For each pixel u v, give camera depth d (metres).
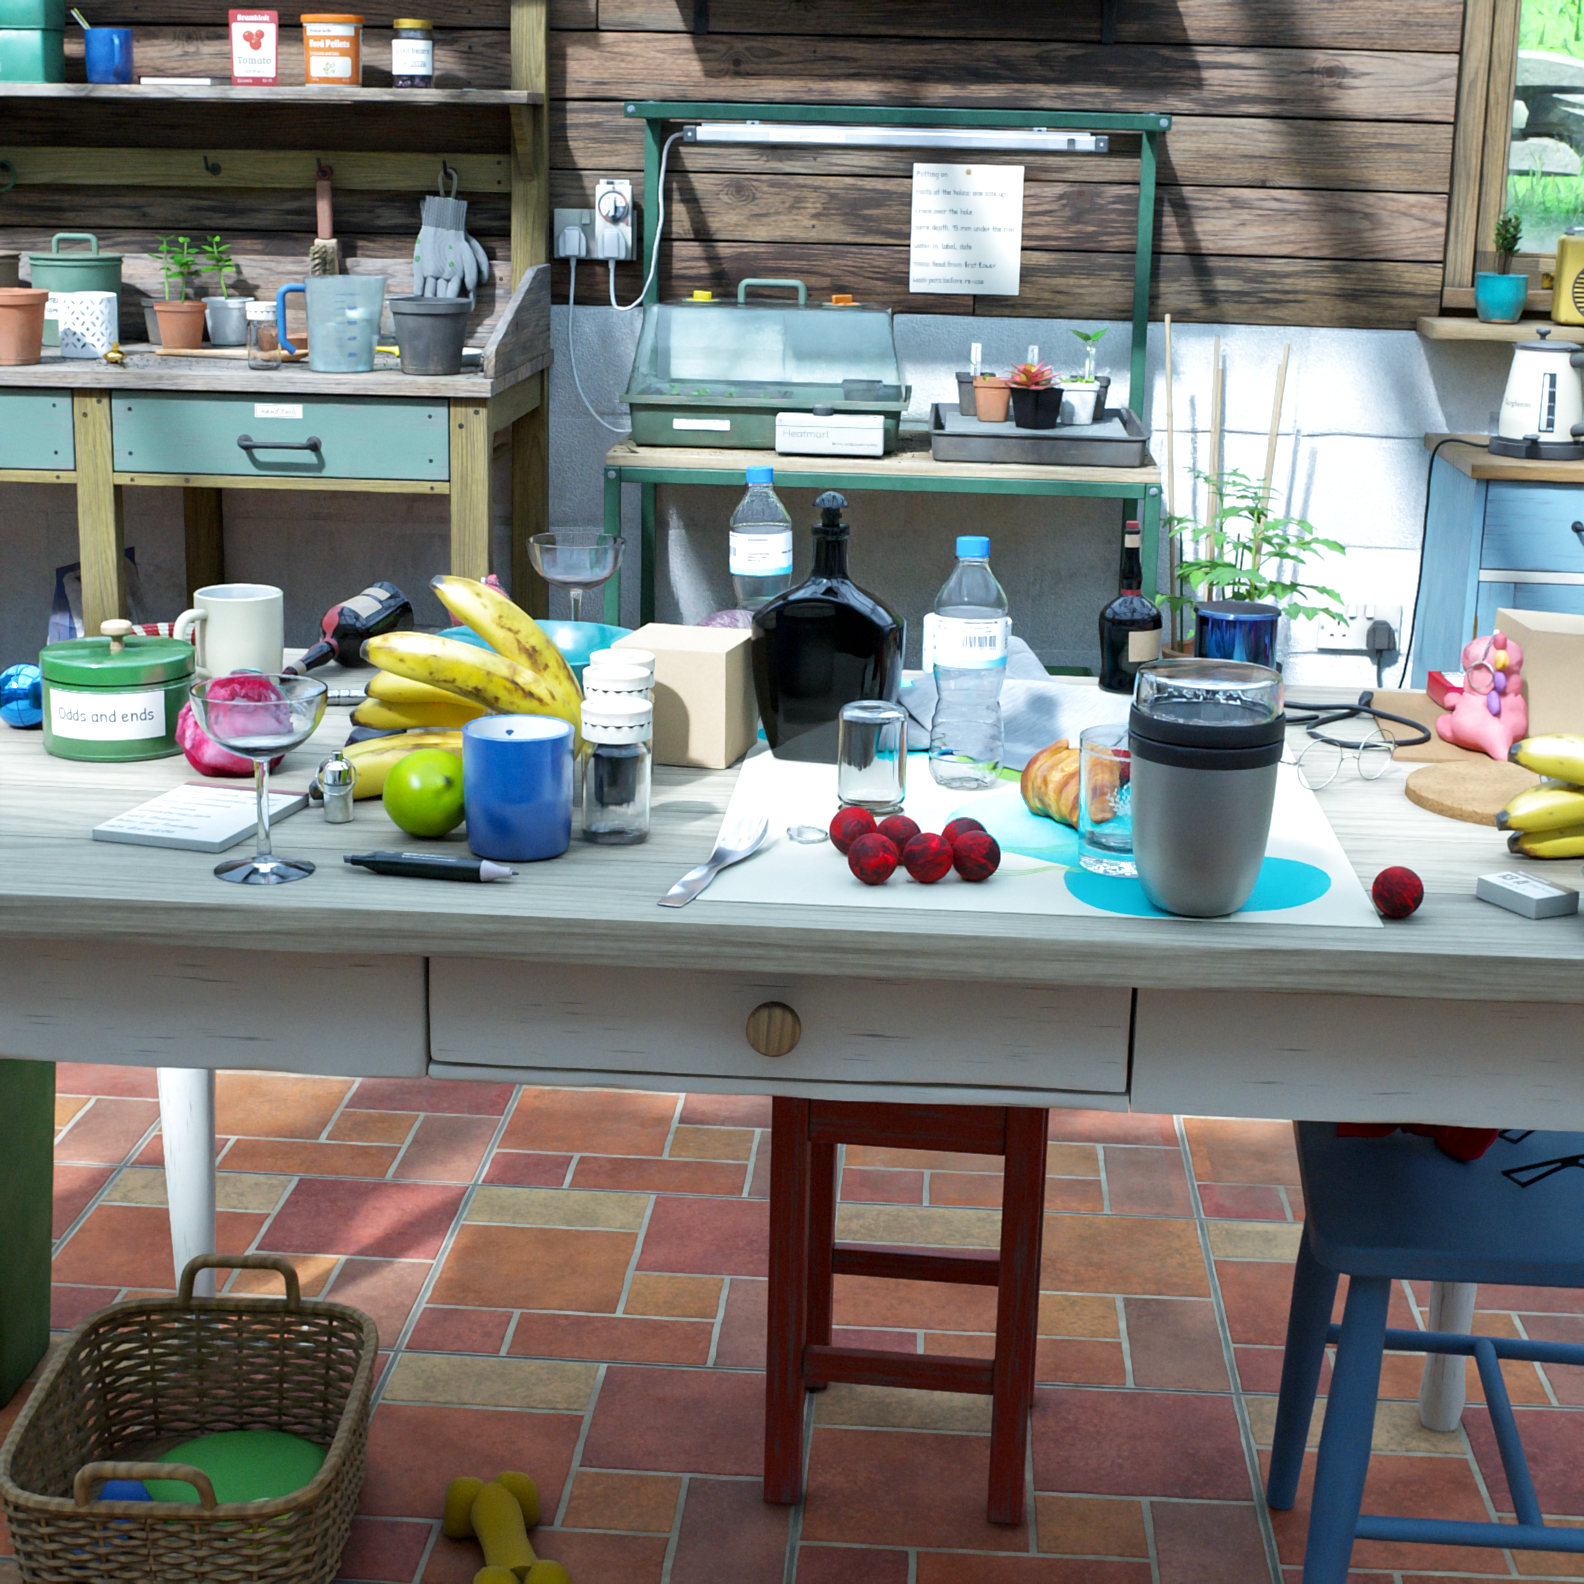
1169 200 4.353
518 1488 2.361
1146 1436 2.568
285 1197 3.094
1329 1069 1.772
